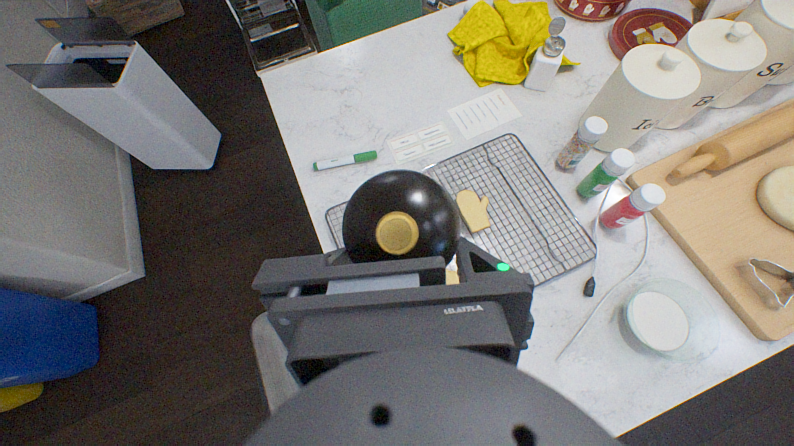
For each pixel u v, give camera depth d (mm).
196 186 1718
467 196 578
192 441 1290
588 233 567
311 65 746
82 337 1381
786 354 1286
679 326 478
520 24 668
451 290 118
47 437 1324
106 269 1396
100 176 1548
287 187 1686
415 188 157
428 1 1615
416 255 156
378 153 650
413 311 117
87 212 1387
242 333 1431
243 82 1967
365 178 631
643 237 559
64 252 1209
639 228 565
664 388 476
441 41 751
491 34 684
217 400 1339
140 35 2170
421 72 721
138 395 1363
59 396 1378
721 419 1220
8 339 1113
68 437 1320
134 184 1744
